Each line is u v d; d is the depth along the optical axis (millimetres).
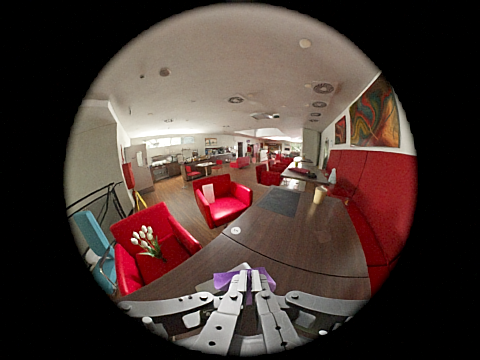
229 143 9561
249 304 99
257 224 415
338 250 186
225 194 1128
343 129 1489
